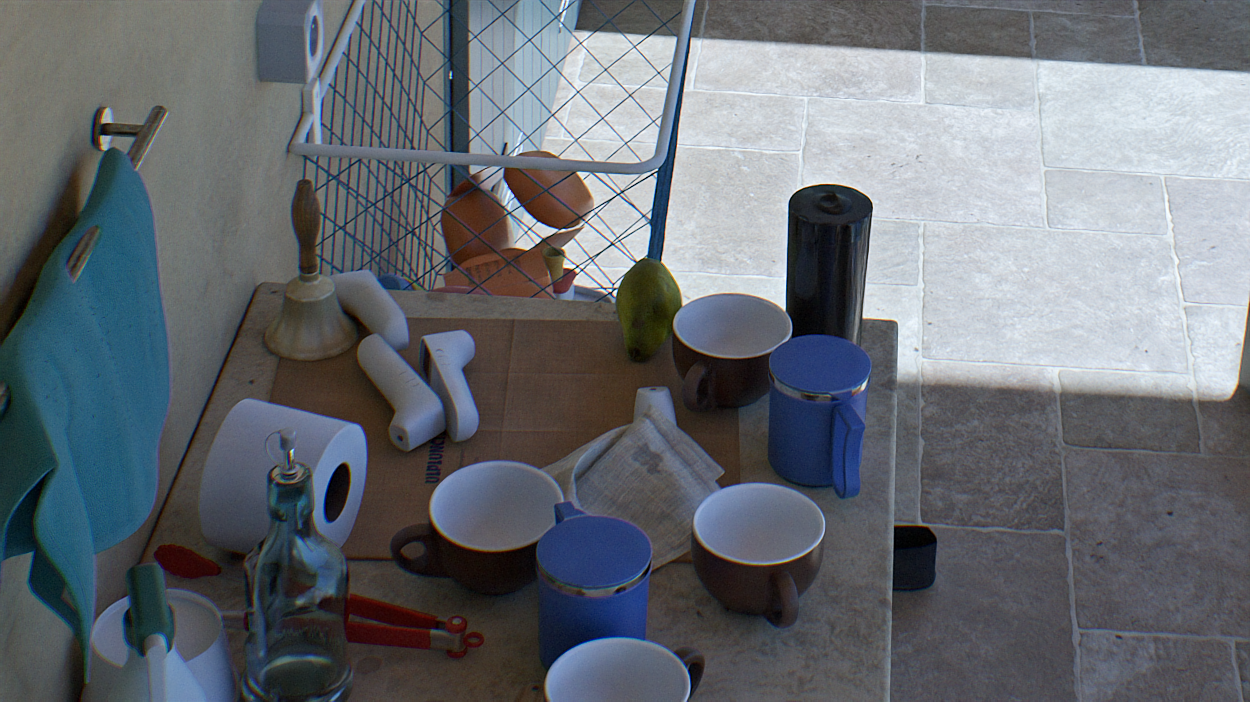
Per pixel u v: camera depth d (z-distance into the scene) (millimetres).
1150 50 5140
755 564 2103
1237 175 4722
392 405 2347
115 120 2024
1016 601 3626
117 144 2034
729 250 4389
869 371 2295
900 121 4822
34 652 1900
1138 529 3786
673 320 2401
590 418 2377
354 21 2906
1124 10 5290
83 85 1934
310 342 2431
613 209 4483
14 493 1643
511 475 2194
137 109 2085
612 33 5064
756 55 5017
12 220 1788
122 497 1805
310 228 2405
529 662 2086
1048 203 4592
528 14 4311
